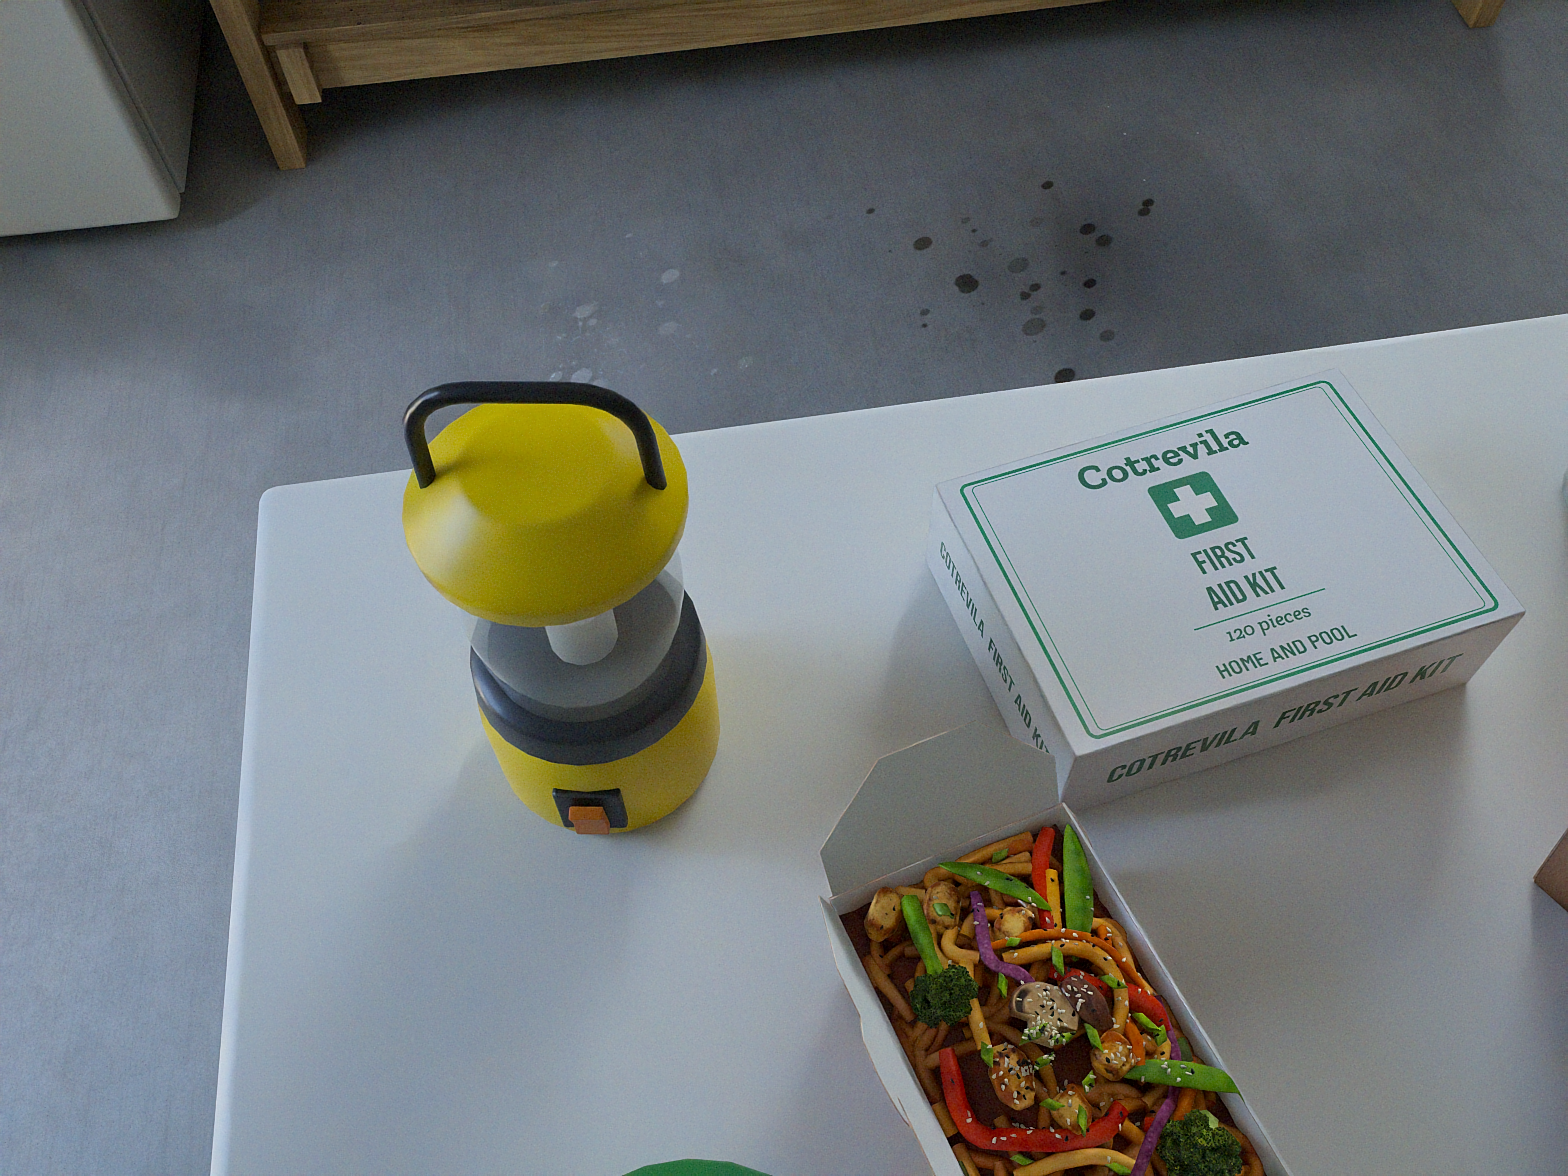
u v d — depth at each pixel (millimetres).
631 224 2001
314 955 650
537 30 1980
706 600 757
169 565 1678
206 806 1501
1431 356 847
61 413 1815
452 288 1933
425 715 720
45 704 1574
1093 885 612
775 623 748
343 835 683
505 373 1844
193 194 2047
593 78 2187
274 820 688
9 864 1468
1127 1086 549
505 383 483
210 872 1459
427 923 657
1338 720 702
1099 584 675
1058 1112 535
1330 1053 618
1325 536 688
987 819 606
